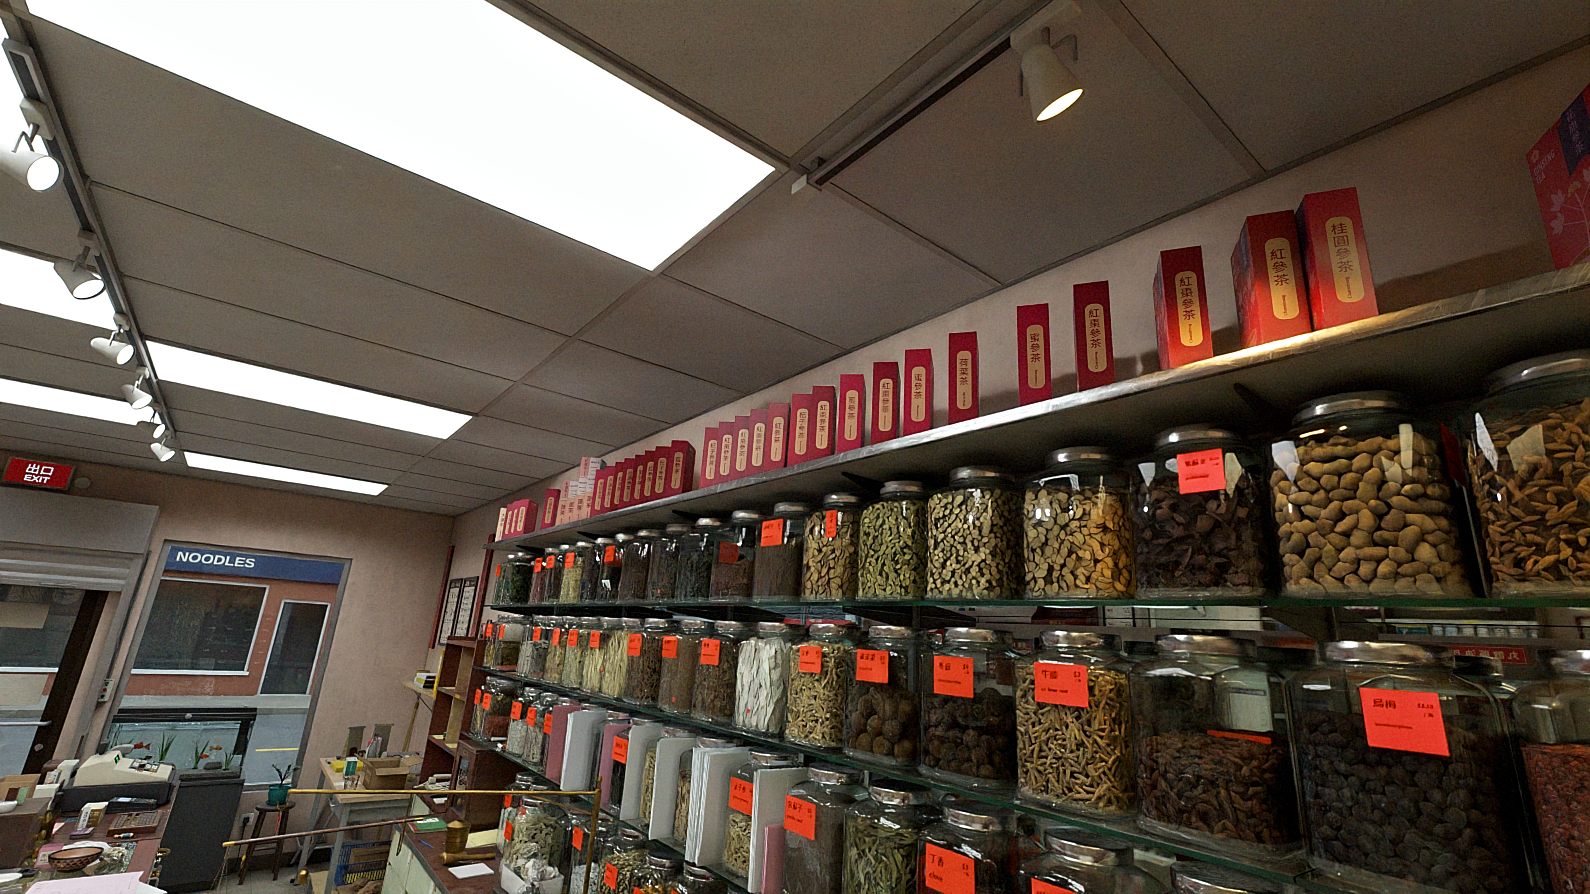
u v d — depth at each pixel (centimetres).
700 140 137.5
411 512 639.1
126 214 181.3
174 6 116.1
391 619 614.7
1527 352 92.3
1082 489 130.5
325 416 353.2
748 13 110.5
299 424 371.7
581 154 144.0
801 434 191.3
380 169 155.4
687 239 171.9
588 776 261.0
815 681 174.2
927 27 110.8
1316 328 98.9
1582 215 82.3
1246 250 107.9
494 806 360.7
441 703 457.3
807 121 132.1
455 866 300.3
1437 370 99.1
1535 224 106.8
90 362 296.0
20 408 378.2
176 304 233.3
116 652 504.9
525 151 144.4
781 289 195.1
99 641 502.5
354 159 152.7
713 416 299.6
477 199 161.4
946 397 194.2
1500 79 113.5
